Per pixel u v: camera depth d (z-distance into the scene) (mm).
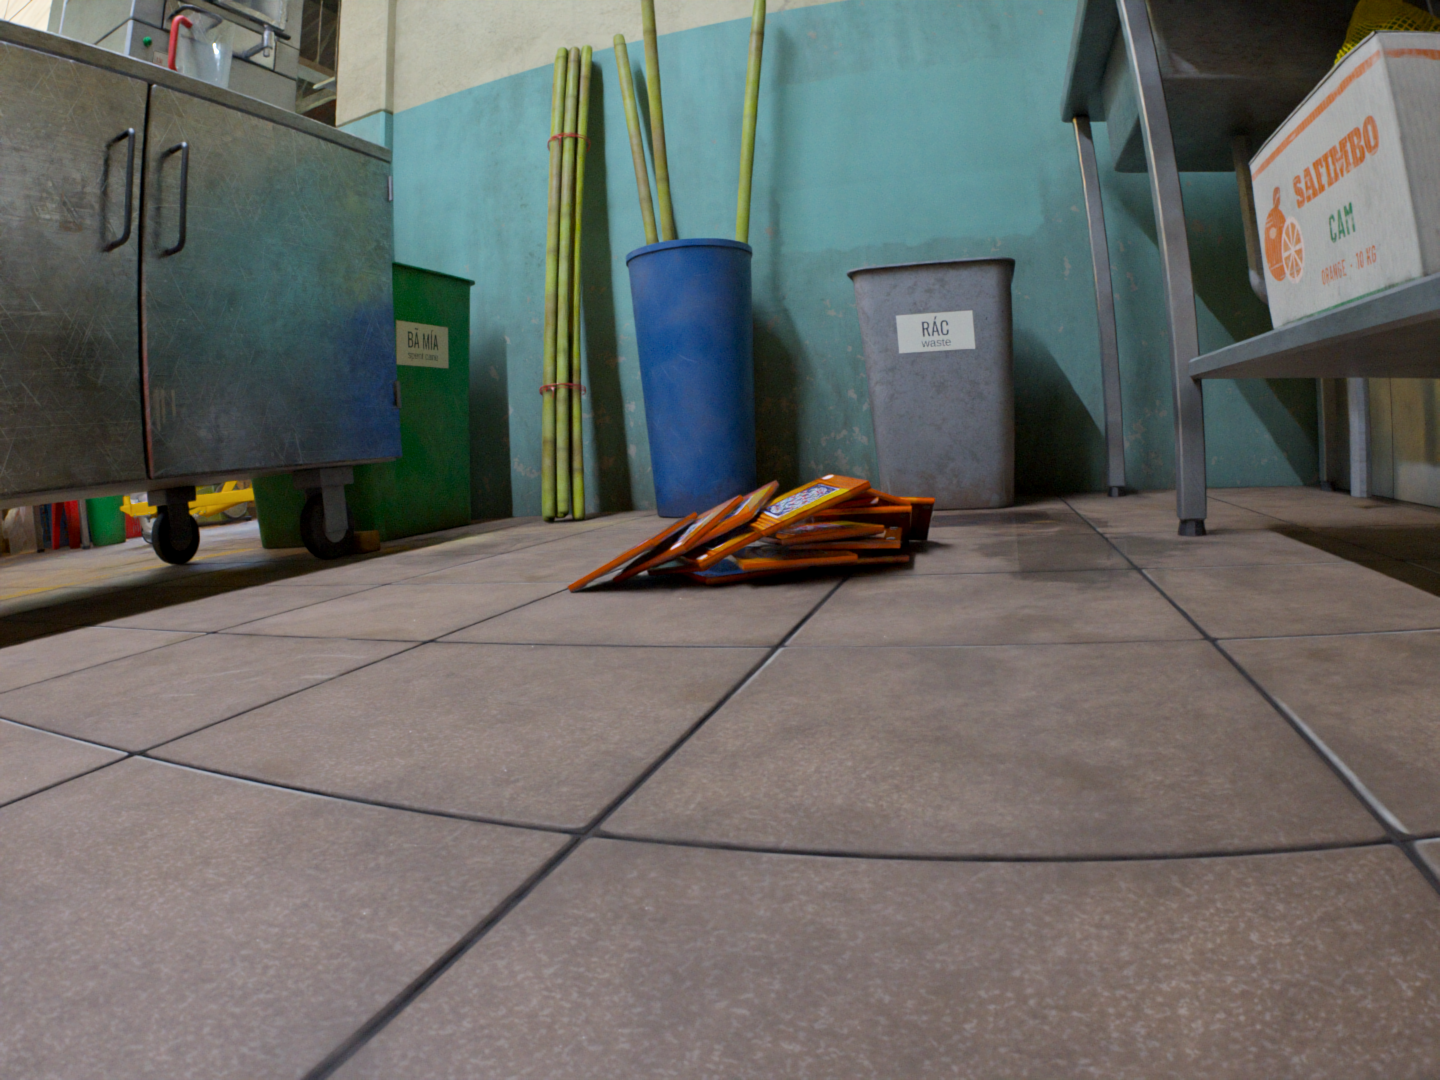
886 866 268
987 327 1448
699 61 1916
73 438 866
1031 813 294
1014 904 233
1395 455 1216
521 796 351
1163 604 616
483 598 899
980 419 1486
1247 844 241
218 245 1083
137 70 894
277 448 1226
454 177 2172
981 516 1382
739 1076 171
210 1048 171
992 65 1705
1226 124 1086
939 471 1527
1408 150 454
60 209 811
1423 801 237
